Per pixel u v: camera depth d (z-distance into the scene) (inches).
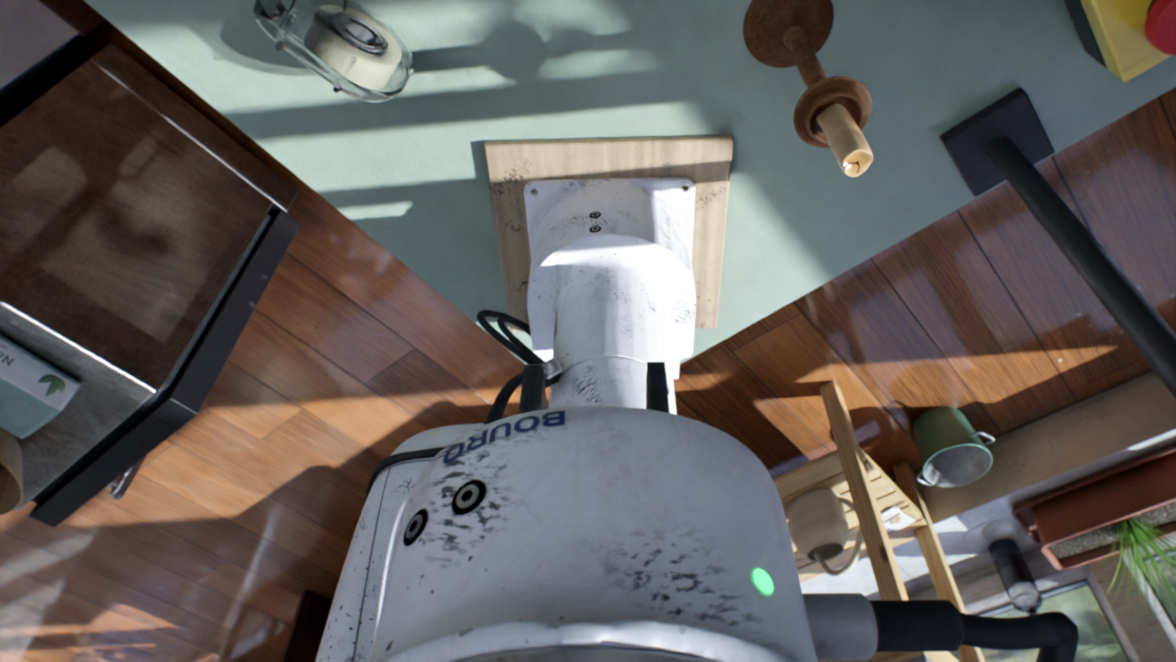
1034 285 70.96
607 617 4.30
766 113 21.93
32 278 42.31
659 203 22.69
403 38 20.59
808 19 19.72
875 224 24.36
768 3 19.68
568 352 19.07
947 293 71.62
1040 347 75.98
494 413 16.46
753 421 83.23
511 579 4.58
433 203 23.93
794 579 5.19
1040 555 85.26
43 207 44.90
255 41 20.66
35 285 42.25
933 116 21.97
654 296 20.83
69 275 44.08
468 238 24.77
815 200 23.79
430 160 22.95
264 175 61.05
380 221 24.37
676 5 19.99
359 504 93.23
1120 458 76.00
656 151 22.32
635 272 21.04
